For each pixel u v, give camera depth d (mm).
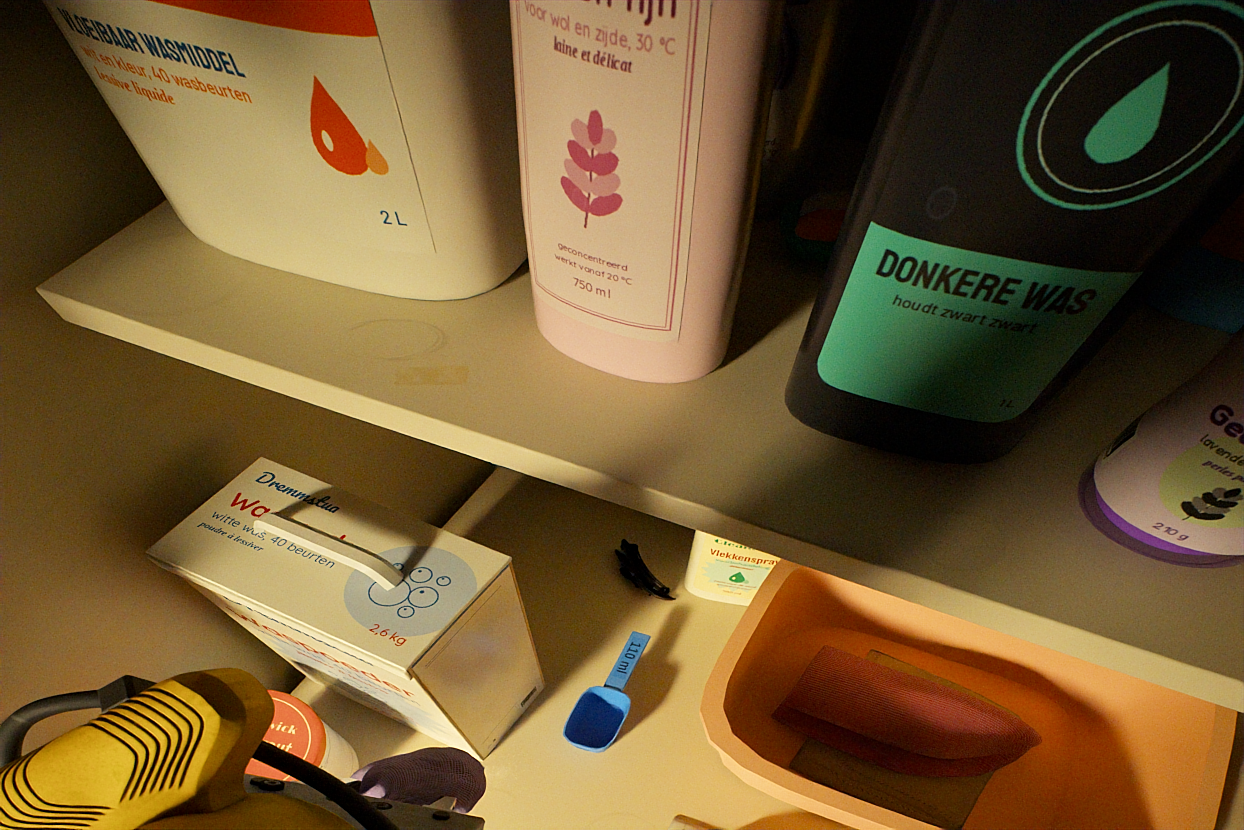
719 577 677
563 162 224
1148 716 596
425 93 242
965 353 229
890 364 242
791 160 321
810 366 262
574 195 232
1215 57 150
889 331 231
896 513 271
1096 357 308
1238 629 249
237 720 184
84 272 331
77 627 464
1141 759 581
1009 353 225
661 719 674
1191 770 527
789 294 325
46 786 186
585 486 292
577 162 221
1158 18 147
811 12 269
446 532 446
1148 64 154
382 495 682
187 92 259
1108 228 184
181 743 183
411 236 289
